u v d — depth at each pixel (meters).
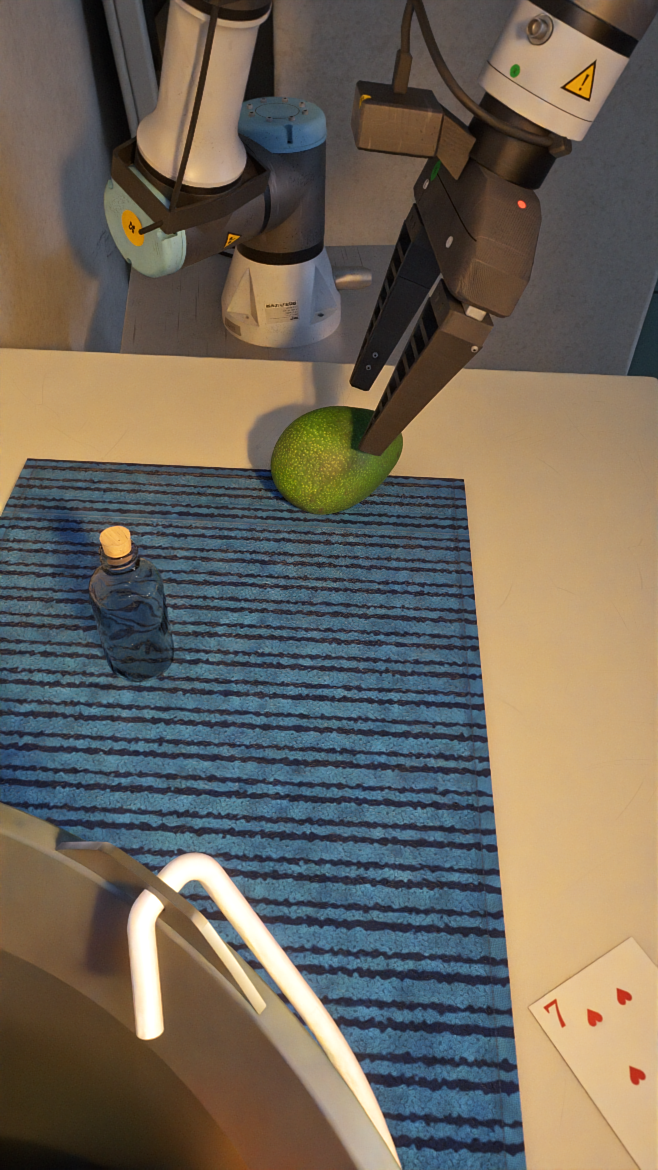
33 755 0.464
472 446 0.663
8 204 0.939
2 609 0.535
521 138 0.426
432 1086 0.358
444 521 0.597
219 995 0.161
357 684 0.500
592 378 0.730
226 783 0.454
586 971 0.394
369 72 1.145
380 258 1.028
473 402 0.703
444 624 0.533
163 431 0.669
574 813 0.450
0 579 0.552
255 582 0.554
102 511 0.599
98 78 1.227
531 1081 0.364
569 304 1.369
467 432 0.675
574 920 0.411
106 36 1.254
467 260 0.423
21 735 0.472
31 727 0.476
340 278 0.895
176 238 0.718
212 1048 0.168
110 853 0.160
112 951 0.179
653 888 0.423
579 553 0.584
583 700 0.500
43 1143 0.273
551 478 0.638
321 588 0.552
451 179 0.473
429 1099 0.355
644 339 1.495
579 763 0.471
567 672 0.514
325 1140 0.146
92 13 1.187
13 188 0.950
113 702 0.488
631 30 0.402
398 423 0.513
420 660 0.513
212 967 0.161
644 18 0.401
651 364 1.530
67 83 1.103
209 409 0.690
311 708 0.488
